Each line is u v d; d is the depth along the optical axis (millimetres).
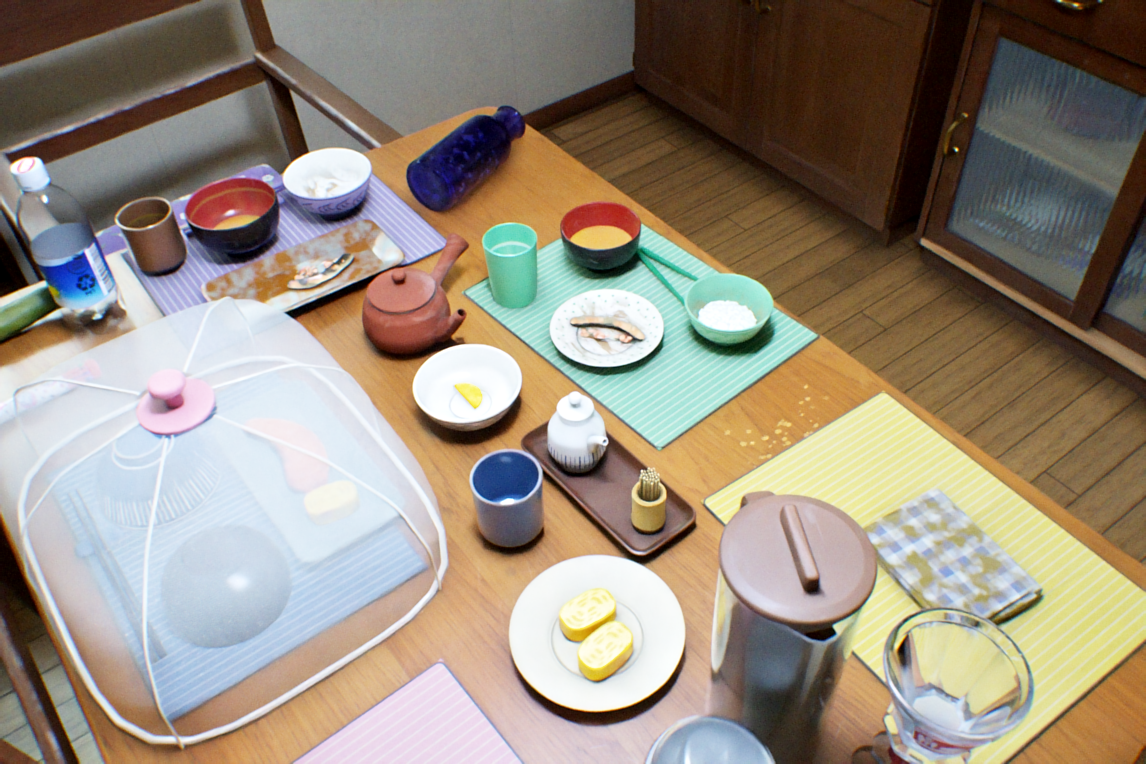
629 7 2791
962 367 2130
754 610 638
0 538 1156
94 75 2037
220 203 1344
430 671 897
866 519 998
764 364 1155
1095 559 957
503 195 1410
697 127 2792
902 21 2031
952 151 2111
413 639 923
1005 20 1897
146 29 2048
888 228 2348
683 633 897
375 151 1499
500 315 1228
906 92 2102
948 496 1015
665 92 2763
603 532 1001
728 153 2725
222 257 1326
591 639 888
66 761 916
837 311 2266
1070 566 953
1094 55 1788
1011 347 2168
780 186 2611
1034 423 2014
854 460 1051
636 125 2839
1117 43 1721
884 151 2222
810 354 1168
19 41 1578
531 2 2584
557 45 2713
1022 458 1952
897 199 2297
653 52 2739
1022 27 1875
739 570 653
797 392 1126
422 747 848
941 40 2044
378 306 1142
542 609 928
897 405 1104
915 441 1067
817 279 2346
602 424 1025
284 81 1769
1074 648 893
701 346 1179
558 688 869
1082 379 2095
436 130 1534
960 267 2248
